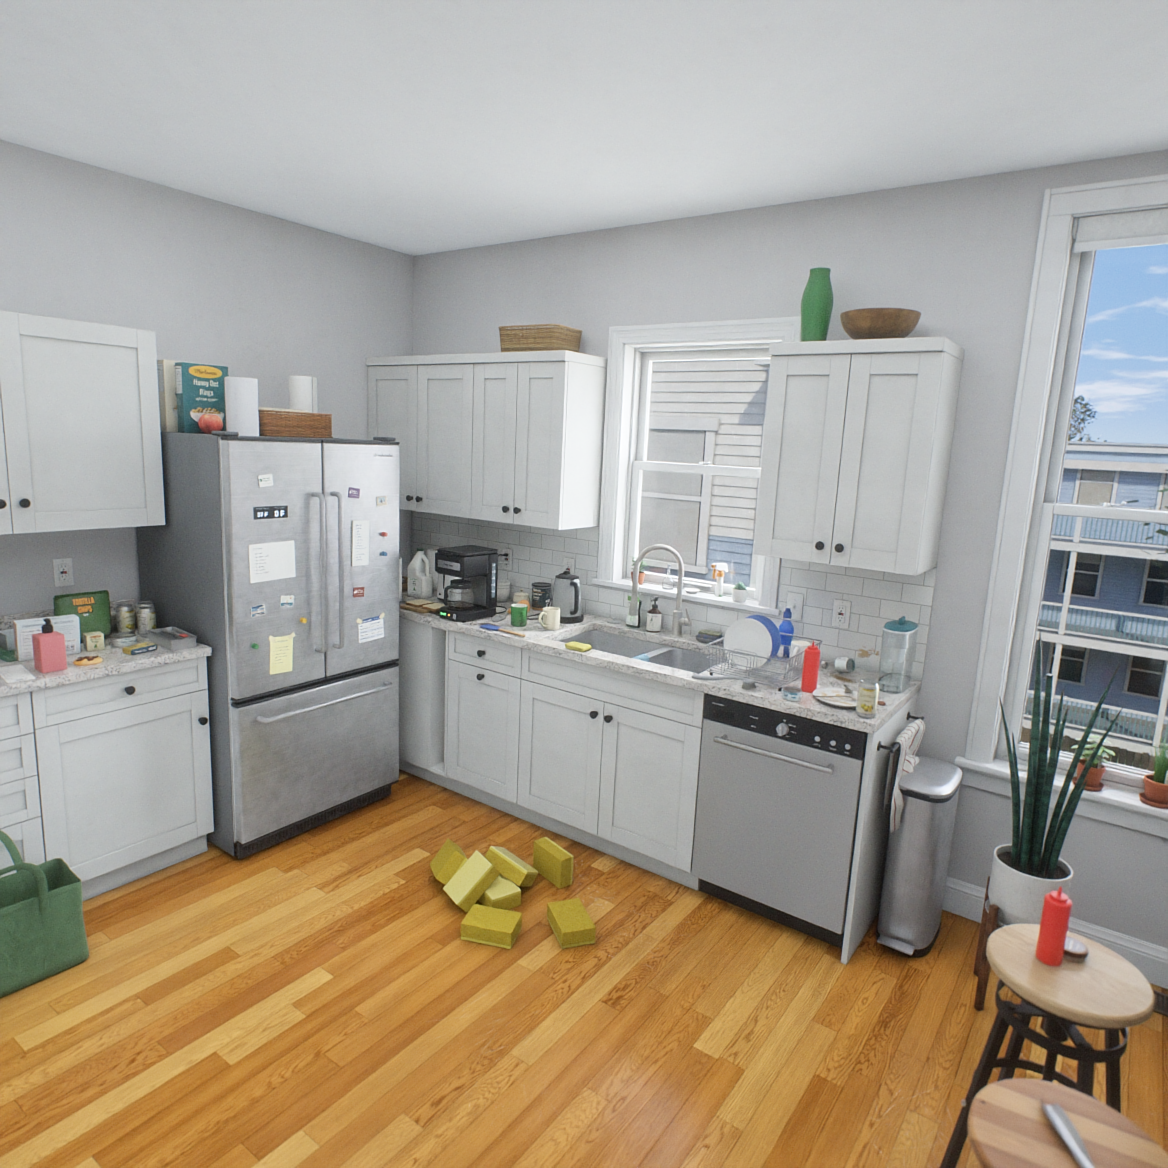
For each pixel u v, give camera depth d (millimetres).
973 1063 2359
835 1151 2042
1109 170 2561
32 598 3150
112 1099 2100
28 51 2154
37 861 2747
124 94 2411
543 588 4005
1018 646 2949
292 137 2707
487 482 3892
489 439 3849
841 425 2840
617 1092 2196
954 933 2998
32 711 2676
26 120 2661
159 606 3359
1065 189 2615
